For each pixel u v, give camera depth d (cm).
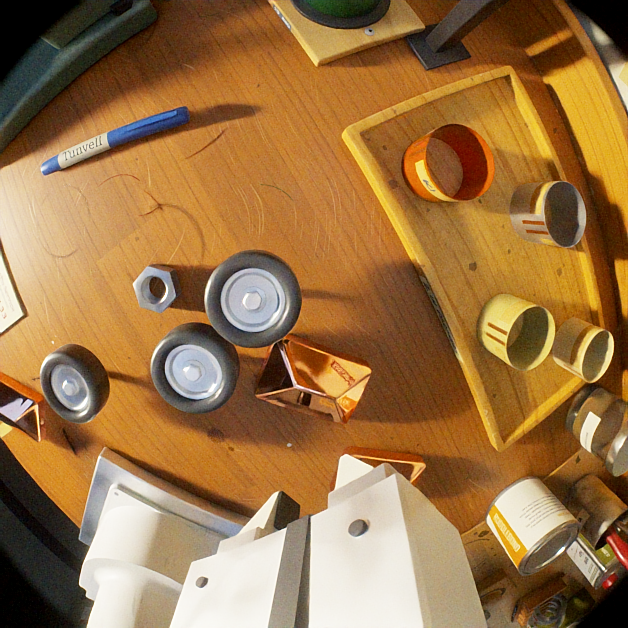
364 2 17.0
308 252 25.2
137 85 20.1
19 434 25.7
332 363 25.7
